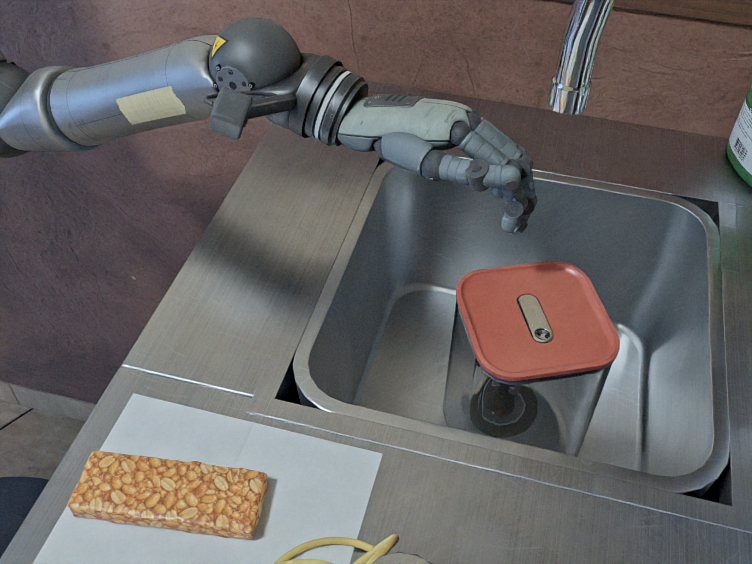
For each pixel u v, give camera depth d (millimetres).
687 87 773
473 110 602
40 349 1458
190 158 1016
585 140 791
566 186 744
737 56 738
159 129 994
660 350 758
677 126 805
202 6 852
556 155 773
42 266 1270
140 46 911
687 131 806
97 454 518
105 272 1237
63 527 498
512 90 825
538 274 653
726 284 653
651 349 796
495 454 538
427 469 531
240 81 602
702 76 761
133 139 1018
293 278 652
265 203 717
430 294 866
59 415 1620
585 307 628
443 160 564
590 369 585
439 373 791
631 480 526
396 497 516
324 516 506
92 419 554
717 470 532
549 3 750
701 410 590
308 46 852
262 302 633
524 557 489
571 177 748
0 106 756
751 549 495
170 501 495
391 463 533
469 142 565
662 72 769
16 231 1223
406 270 857
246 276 653
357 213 708
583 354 595
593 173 752
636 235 760
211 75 619
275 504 511
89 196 1120
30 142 756
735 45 732
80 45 933
